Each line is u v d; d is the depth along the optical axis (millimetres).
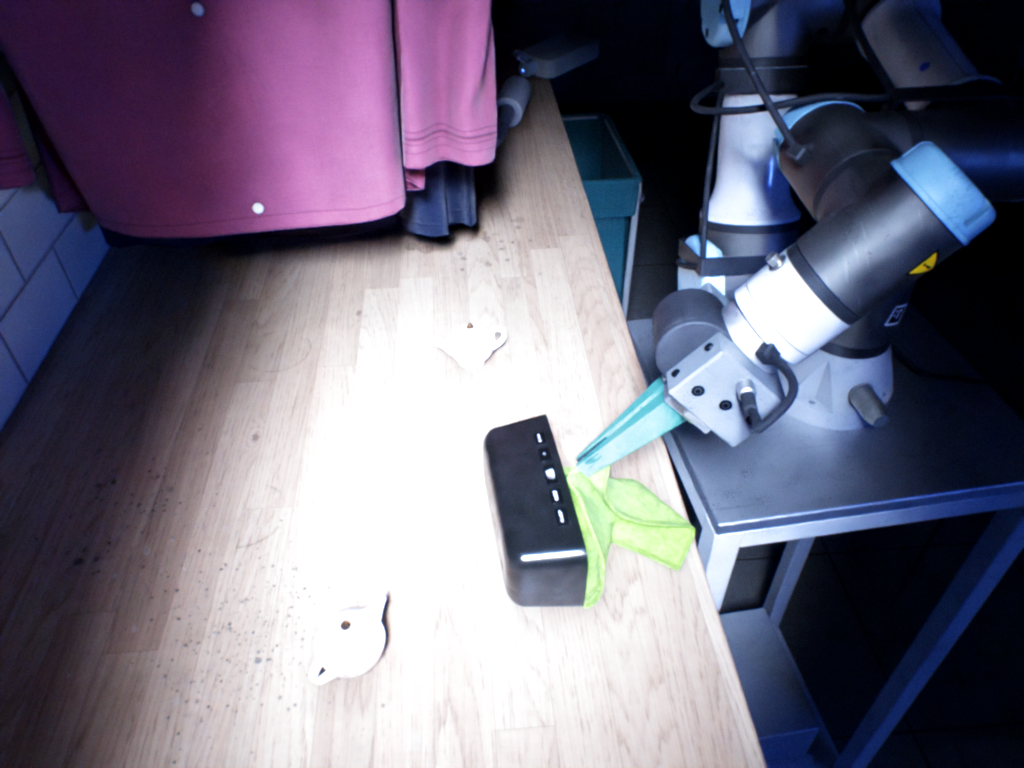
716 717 538
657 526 660
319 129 718
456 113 711
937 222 420
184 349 856
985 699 1481
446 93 710
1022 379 2172
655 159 3248
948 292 2494
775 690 1242
